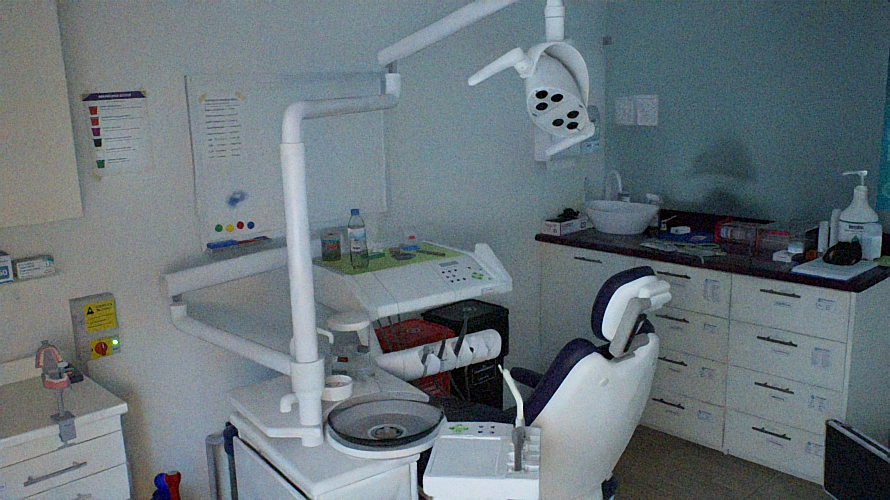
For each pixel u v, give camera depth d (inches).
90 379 100.86
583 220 172.59
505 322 148.22
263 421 83.48
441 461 68.52
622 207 175.87
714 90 161.07
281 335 129.11
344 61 130.41
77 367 107.21
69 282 104.99
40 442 89.31
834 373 129.60
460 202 153.37
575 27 170.29
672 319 148.37
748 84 155.80
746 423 142.52
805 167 150.54
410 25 138.97
